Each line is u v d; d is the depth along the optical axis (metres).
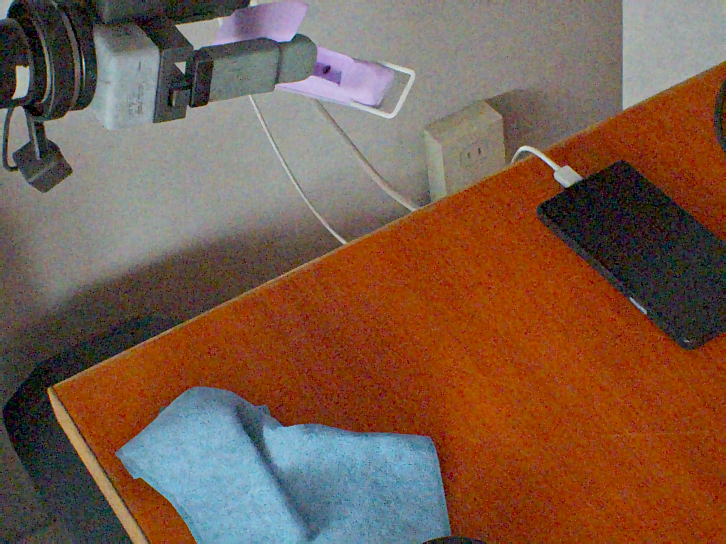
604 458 1.047
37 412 1.621
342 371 1.112
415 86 1.795
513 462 1.051
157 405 1.108
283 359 1.124
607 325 1.117
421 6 1.735
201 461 1.045
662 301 1.113
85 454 1.096
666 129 1.233
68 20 1.013
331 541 1.017
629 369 1.091
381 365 1.112
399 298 1.150
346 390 1.101
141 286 1.767
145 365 1.132
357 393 1.099
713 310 1.104
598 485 1.034
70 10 1.017
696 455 1.042
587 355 1.102
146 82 1.019
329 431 1.039
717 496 1.021
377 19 1.716
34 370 1.642
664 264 1.134
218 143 1.706
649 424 1.061
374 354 1.119
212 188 1.737
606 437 1.057
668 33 2.456
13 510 1.865
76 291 1.727
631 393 1.078
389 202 1.877
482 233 1.182
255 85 1.061
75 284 1.721
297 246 1.846
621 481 1.034
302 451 1.032
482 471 1.049
